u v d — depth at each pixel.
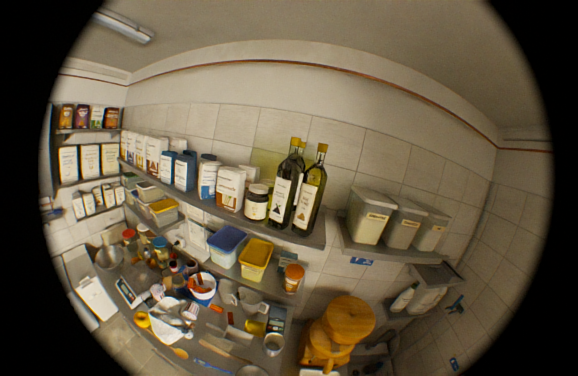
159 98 0.768
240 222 0.466
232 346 0.442
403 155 0.598
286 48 0.606
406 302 0.589
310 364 0.492
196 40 0.572
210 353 0.354
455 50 0.251
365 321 0.491
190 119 0.739
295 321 0.848
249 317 0.666
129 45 0.386
